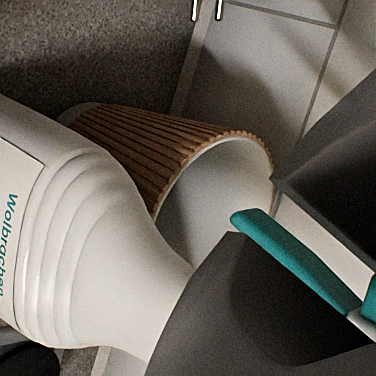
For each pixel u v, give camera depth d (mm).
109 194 246
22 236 253
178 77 440
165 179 298
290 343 73
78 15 362
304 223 384
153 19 404
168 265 230
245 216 203
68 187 245
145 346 227
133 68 407
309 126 384
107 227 239
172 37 422
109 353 484
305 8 388
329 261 373
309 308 88
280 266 92
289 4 395
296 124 389
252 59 411
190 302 89
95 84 389
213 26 432
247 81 413
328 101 376
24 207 252
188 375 63
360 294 360
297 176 90
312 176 88
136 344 230
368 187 82
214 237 386
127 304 229
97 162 254
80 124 358
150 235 243
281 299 83
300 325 81
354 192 85
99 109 367
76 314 245
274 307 79
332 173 84
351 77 368
